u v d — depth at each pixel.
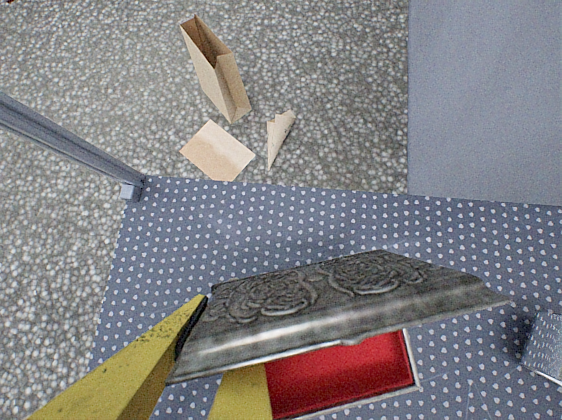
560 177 0.473
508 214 0.325
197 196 0.352
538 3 0.558
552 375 0.226
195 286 0.326
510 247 0.317
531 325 0.273
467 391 0.285
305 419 0.152
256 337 0.084
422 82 1.109
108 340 0.317
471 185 0.721
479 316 0.301
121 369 0.083
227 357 0.081
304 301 0.096
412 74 1.231
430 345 0.297
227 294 0.127
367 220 0.333
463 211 0.329
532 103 0.548
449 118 0.868
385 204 0.336
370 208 0.336
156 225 0.346
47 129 0.224
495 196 0.627
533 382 0.284
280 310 0.093
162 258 0.336
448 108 0.880
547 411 0.277
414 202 0.335
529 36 0.573
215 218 0.344
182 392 0.300
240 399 0.079
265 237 0.335
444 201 0.333
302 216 0.339
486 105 0.691
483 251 0.317
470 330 0.298
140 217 0.350
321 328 0.085
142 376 0.081
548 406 0.278
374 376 0.181
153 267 0.334
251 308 0.100
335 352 0.191
